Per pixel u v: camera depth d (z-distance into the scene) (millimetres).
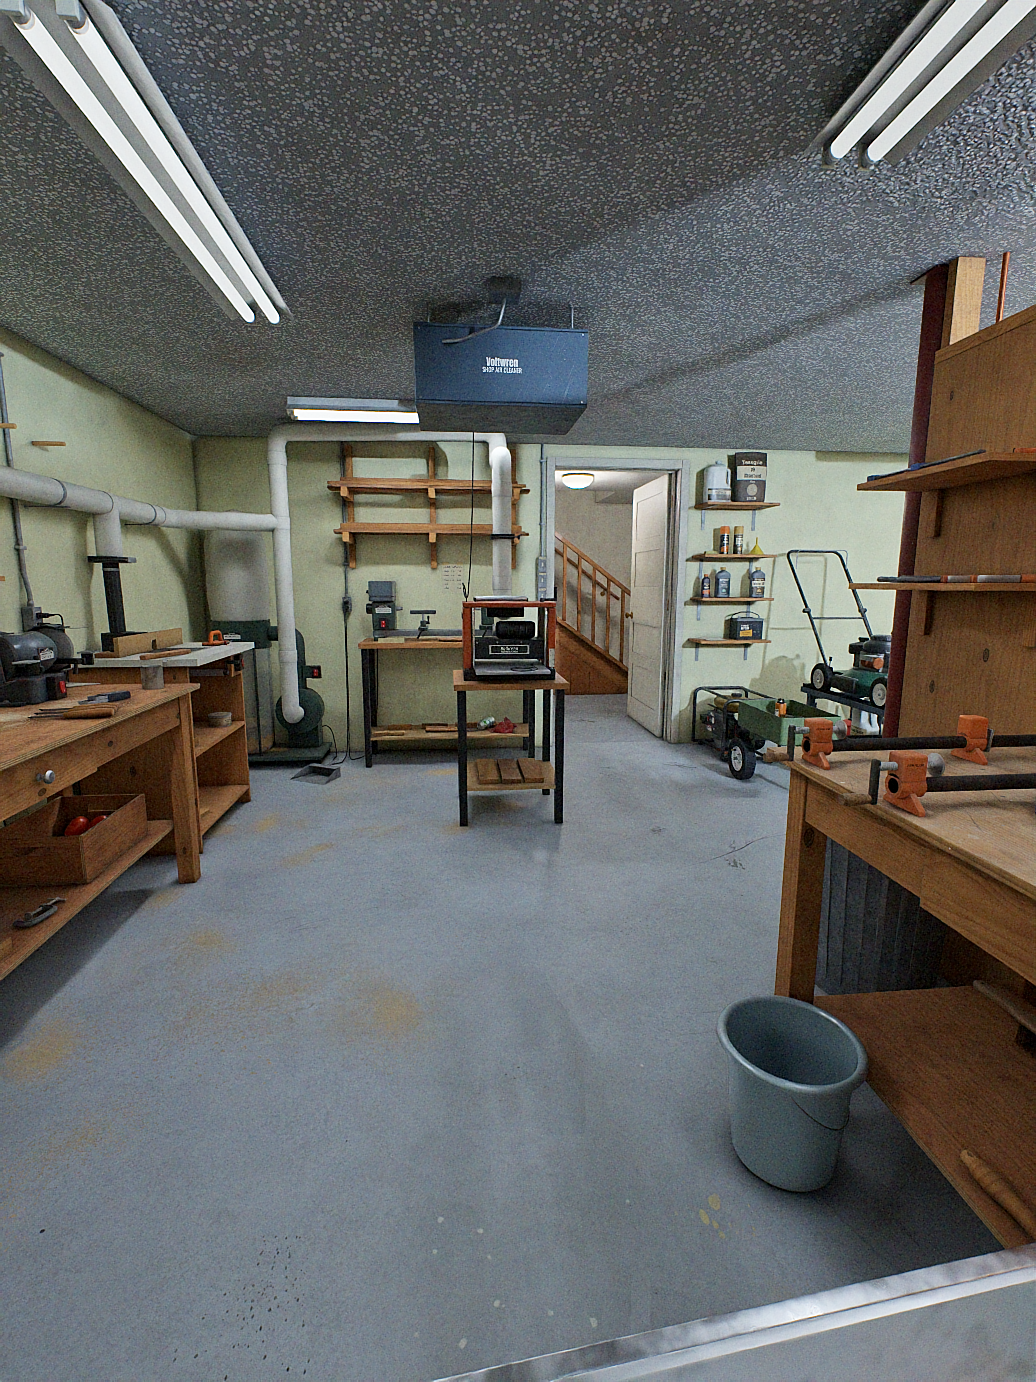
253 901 2453
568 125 1352
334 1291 1103
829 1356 370
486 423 2485
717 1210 1247
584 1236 1197
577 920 2320
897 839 1135
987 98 1275
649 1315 1068
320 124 1351
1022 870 860
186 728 2538
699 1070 1606
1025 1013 1414
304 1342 1029
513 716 4735
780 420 3787
